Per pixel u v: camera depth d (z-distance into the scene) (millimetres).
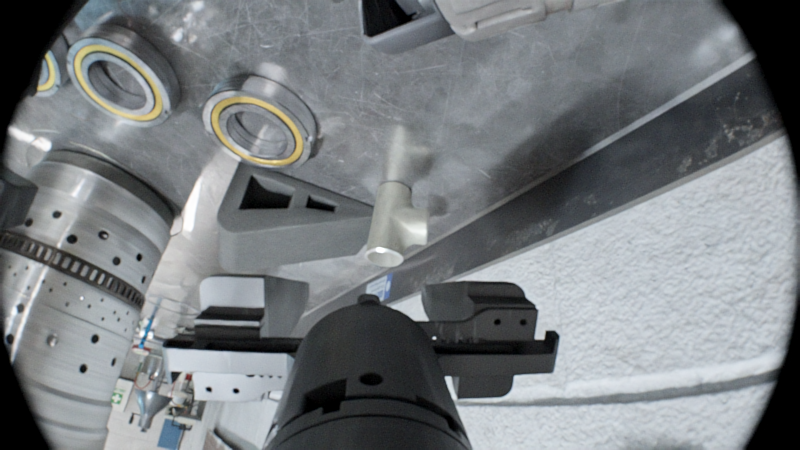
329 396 86
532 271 360
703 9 196
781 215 183
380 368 90
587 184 321
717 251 216
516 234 380
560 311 313
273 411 947
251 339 149
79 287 376
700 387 200
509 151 348
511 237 385
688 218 242
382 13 169
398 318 128
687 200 247
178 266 768
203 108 315
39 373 318
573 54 250
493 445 319
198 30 267
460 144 348
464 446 75
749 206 206
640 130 289
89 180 414
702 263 223
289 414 80
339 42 268
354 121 339
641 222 275
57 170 399
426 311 222
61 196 389
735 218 213
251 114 345
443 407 85
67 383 346
